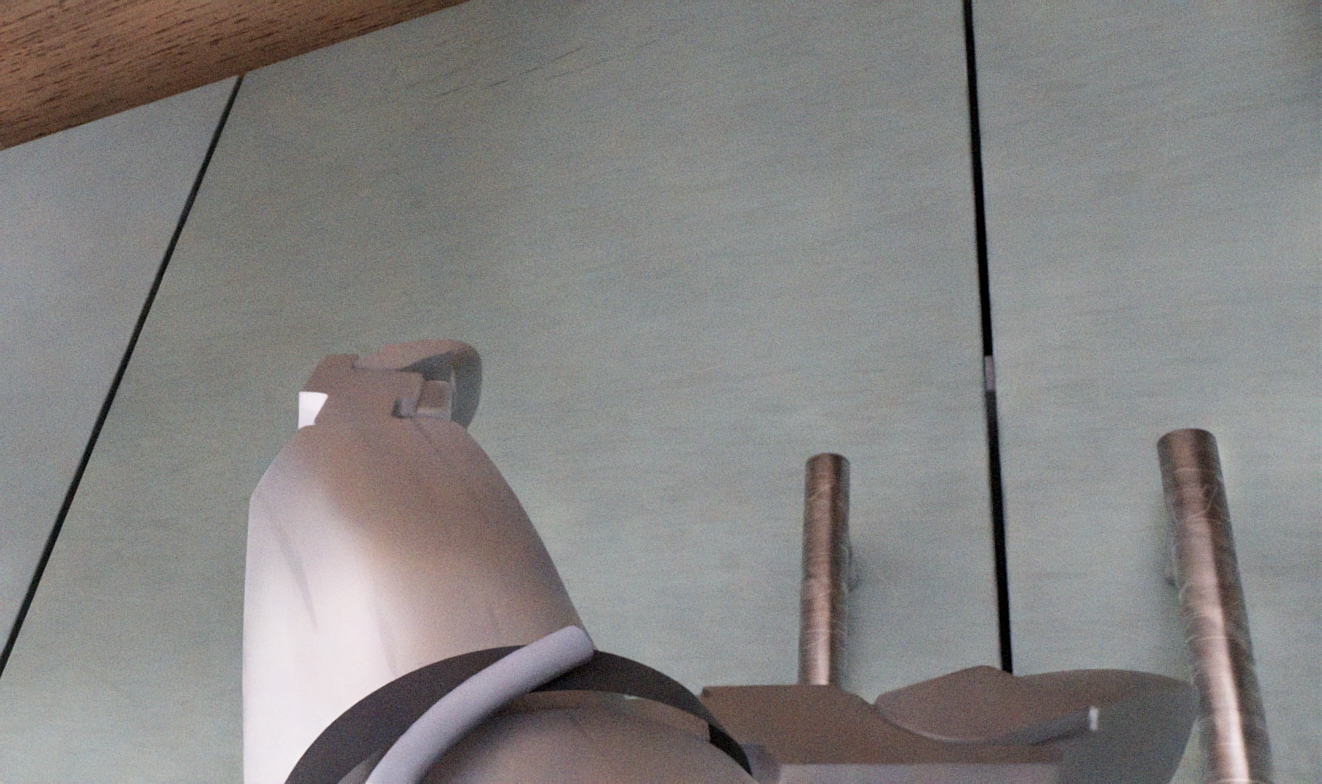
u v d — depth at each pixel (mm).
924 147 483
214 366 649
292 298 647
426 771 127
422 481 176
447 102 677
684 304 501
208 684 519
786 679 389
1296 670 319
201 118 819
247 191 734
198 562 566
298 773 149
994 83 483
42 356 749
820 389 444
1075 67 467
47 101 1042
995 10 505
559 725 130
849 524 408
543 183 593
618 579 443
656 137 569
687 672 408
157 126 847
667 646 417
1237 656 292
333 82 755
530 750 127
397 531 166
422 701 139
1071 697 164
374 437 192
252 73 818
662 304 508
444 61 702
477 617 154
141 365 686
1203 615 301
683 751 127
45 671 579
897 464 411
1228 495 352
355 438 192
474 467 181
